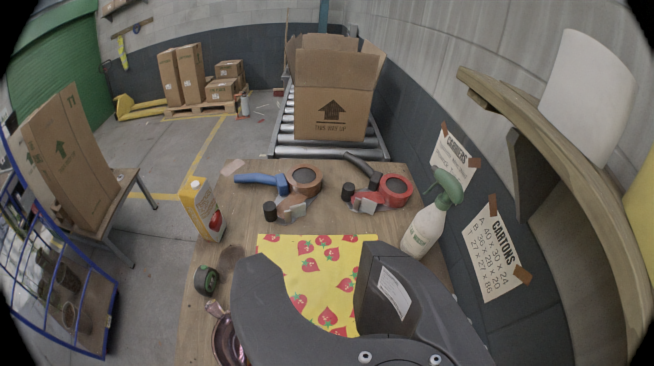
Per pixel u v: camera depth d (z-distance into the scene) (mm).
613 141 74
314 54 665
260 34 2688
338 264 554
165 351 790
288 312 70
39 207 306
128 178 1158
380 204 711
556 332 165
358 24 1686
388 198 684
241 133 2384
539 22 192
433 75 633
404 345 57
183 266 1233
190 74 2291
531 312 242
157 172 1827
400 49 872
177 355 315
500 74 345
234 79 2680
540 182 222
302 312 455
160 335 852
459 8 416
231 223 608
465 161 507
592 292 122
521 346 232
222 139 2281
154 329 865
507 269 334
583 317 122
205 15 2279
